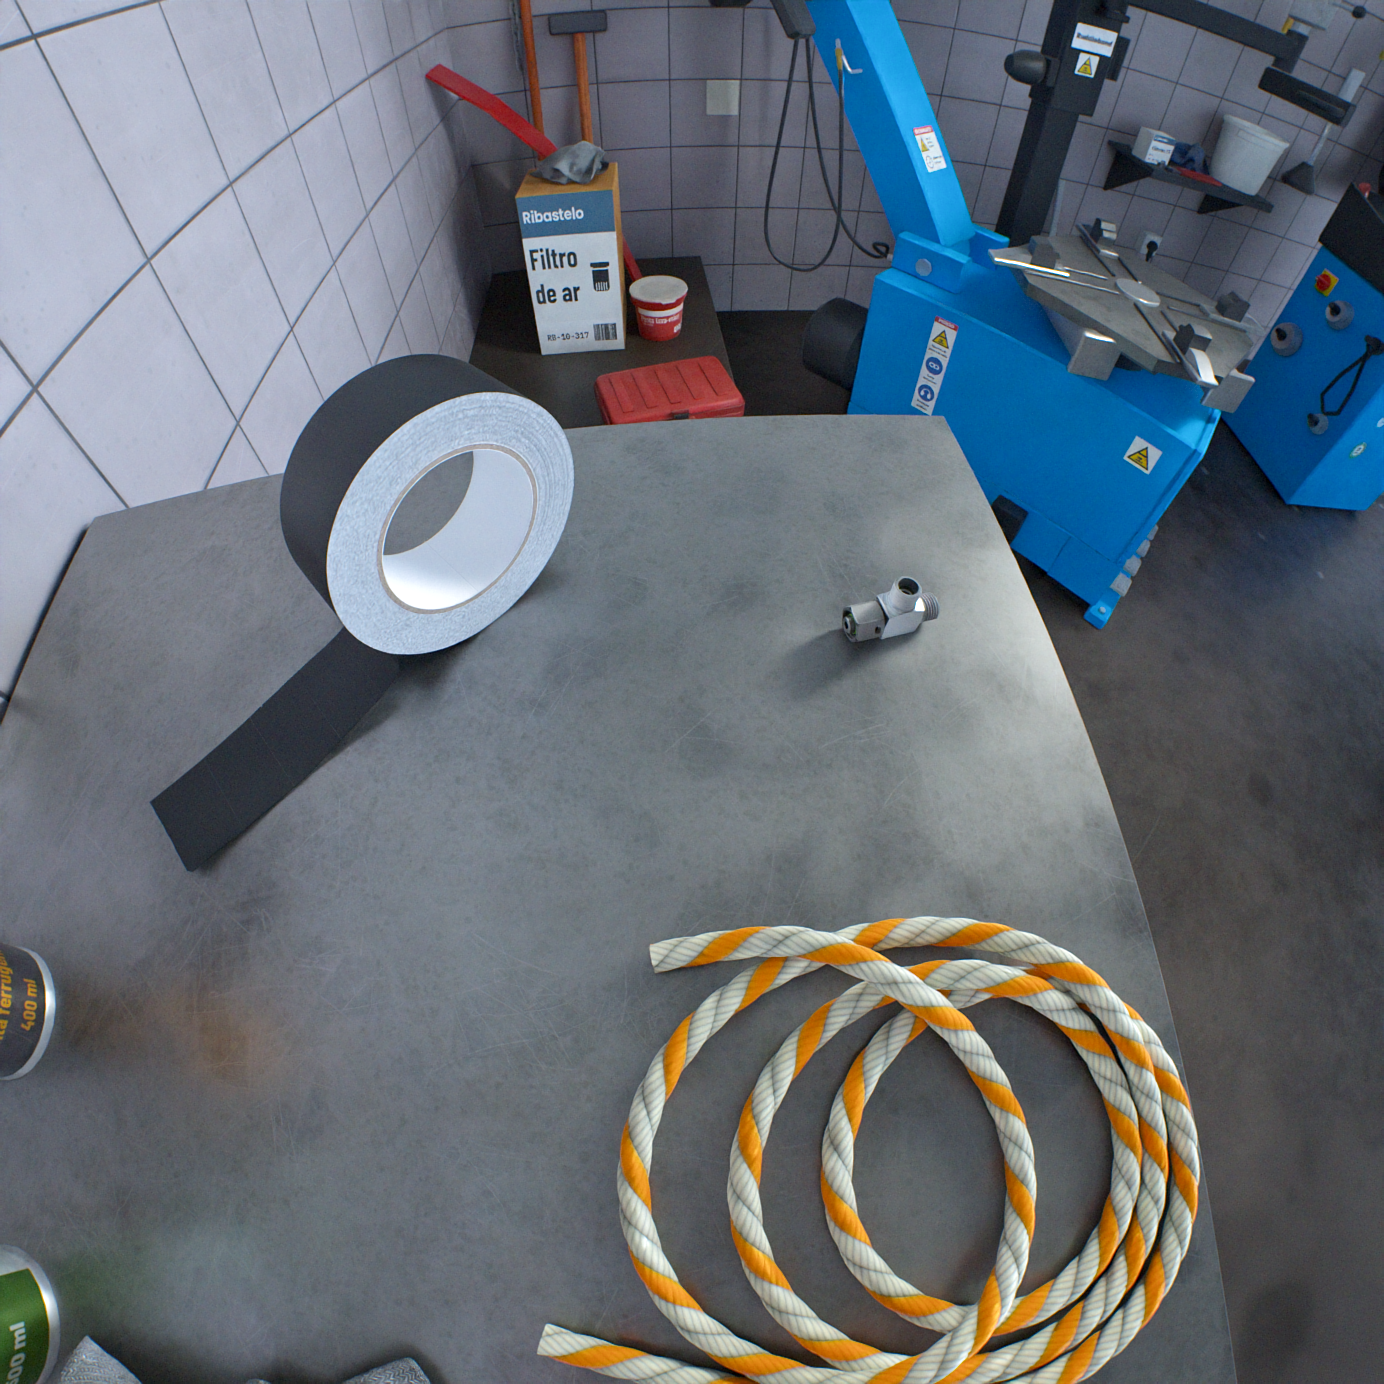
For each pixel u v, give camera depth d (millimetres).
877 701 299
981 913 250
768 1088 210
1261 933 1044
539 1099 216
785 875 259
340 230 788
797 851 264
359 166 823
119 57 316
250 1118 203
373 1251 183
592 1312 177
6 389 291
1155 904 1089
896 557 342
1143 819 1177
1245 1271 731
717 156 1582
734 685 302
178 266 454
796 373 1867
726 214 1750
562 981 238
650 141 1527
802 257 1895
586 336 1531
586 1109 215
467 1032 227
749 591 329
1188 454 1004
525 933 247
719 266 1909
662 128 1495
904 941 236
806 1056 216
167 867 253
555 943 245
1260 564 1544
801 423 397
